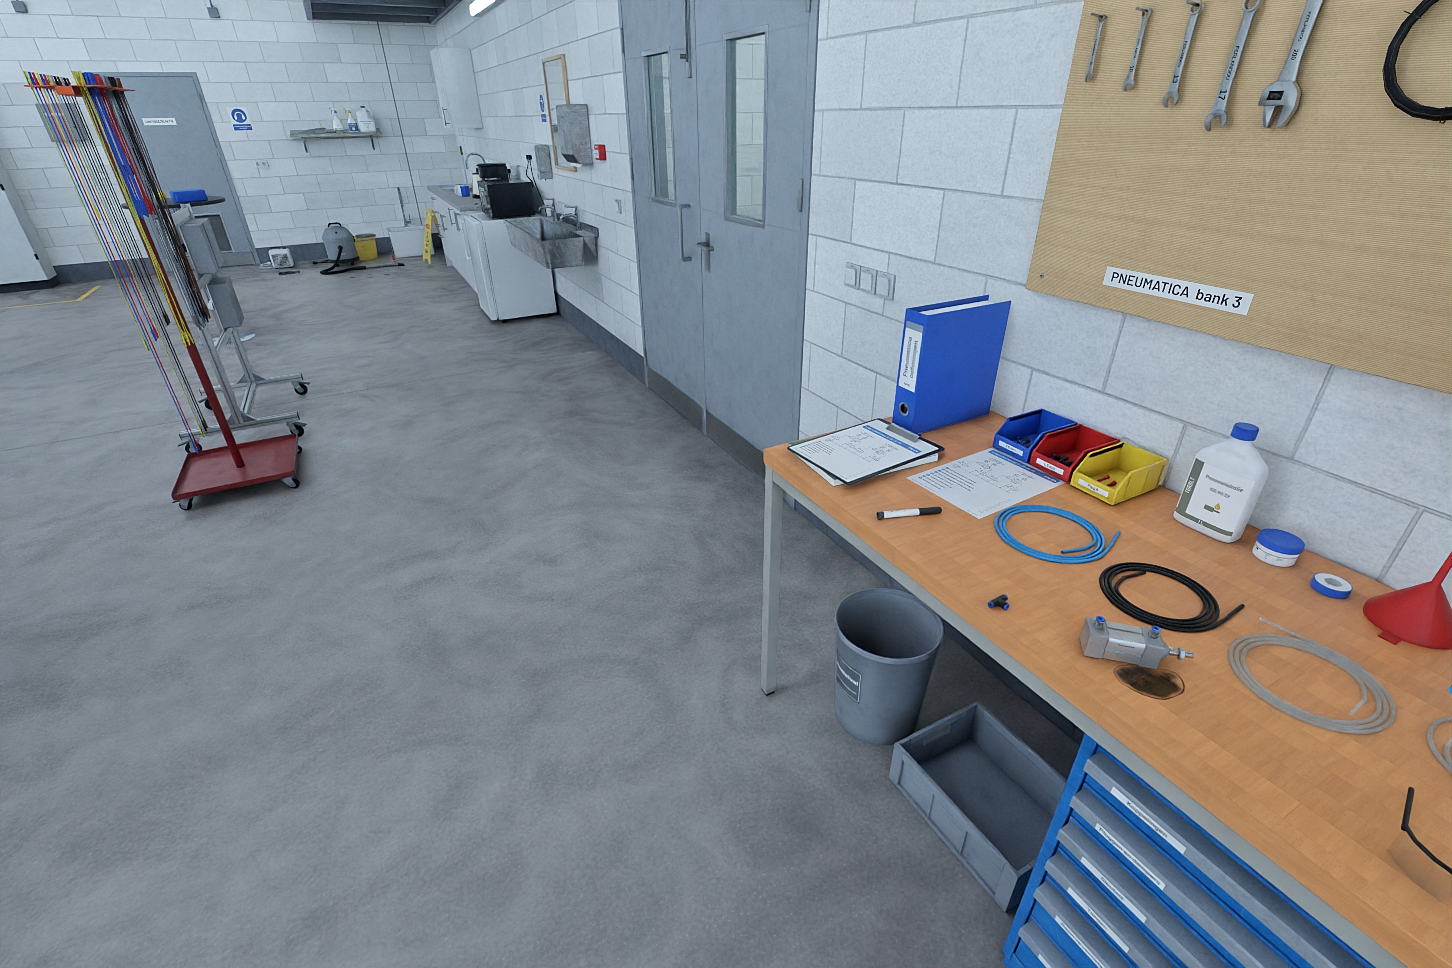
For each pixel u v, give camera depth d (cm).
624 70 349.7
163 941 145.4
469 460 349.5
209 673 216.6
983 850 150.9
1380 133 101.9
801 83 225.4
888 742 188.4
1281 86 109.3
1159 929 97.3
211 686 211.6
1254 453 121.5
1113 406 155.0
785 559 268.8
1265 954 85.6
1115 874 103.8
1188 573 119.9
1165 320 137.1
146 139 736.0
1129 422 152.5
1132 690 95.9
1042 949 122.5
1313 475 123.2
